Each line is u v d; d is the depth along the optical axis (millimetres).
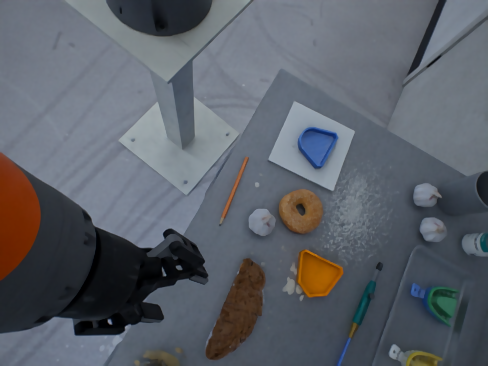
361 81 1763
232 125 1572
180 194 1452
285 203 558
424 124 1310
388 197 622
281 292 546
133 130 1470
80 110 1462
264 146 602
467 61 1244
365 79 1770
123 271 243
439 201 628
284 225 573
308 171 597
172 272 309
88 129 1449
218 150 1518
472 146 942
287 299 545
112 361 480
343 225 592
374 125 654
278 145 598
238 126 1577
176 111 1088
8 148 1373
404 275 570
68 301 197
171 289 517
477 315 597
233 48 1673
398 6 1935
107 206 1387
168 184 1453
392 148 648
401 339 560
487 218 649
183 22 629
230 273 539
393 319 566
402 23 1909
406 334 564
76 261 194
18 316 173
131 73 1545
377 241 597
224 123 1554
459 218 638
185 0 596
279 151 596
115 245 246
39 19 1529
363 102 1734
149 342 495
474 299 603
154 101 1532
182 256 294
